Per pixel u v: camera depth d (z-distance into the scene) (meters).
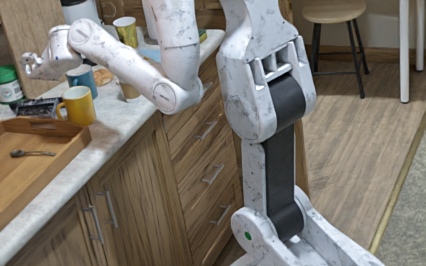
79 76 2.233
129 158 2.199
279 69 1.912
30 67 2.316
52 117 2.192
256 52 1.845
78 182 1.914
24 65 2.041
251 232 2.149
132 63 1.788
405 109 3.772
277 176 2.075
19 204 1.805
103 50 1.828
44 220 1.804
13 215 1.788
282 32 1.887
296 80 1.942
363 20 4.180
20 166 1.985
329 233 2.164
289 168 2.099
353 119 3.759
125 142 2.157
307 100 1.954
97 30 1.844
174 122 2.416
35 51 2.319
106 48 1.827
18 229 1.751
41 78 2.041
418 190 3.176
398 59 4.204
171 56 1.677
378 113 3.775
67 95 2.156
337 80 4.150
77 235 2.000
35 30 2.303
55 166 1.924
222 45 1.880
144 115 2.180
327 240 2.174
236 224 2.195
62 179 1.914
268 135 1.911
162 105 1.742
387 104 3.841
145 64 1.776
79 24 1.863
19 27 2.254
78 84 2.246
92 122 2.151
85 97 2.107
